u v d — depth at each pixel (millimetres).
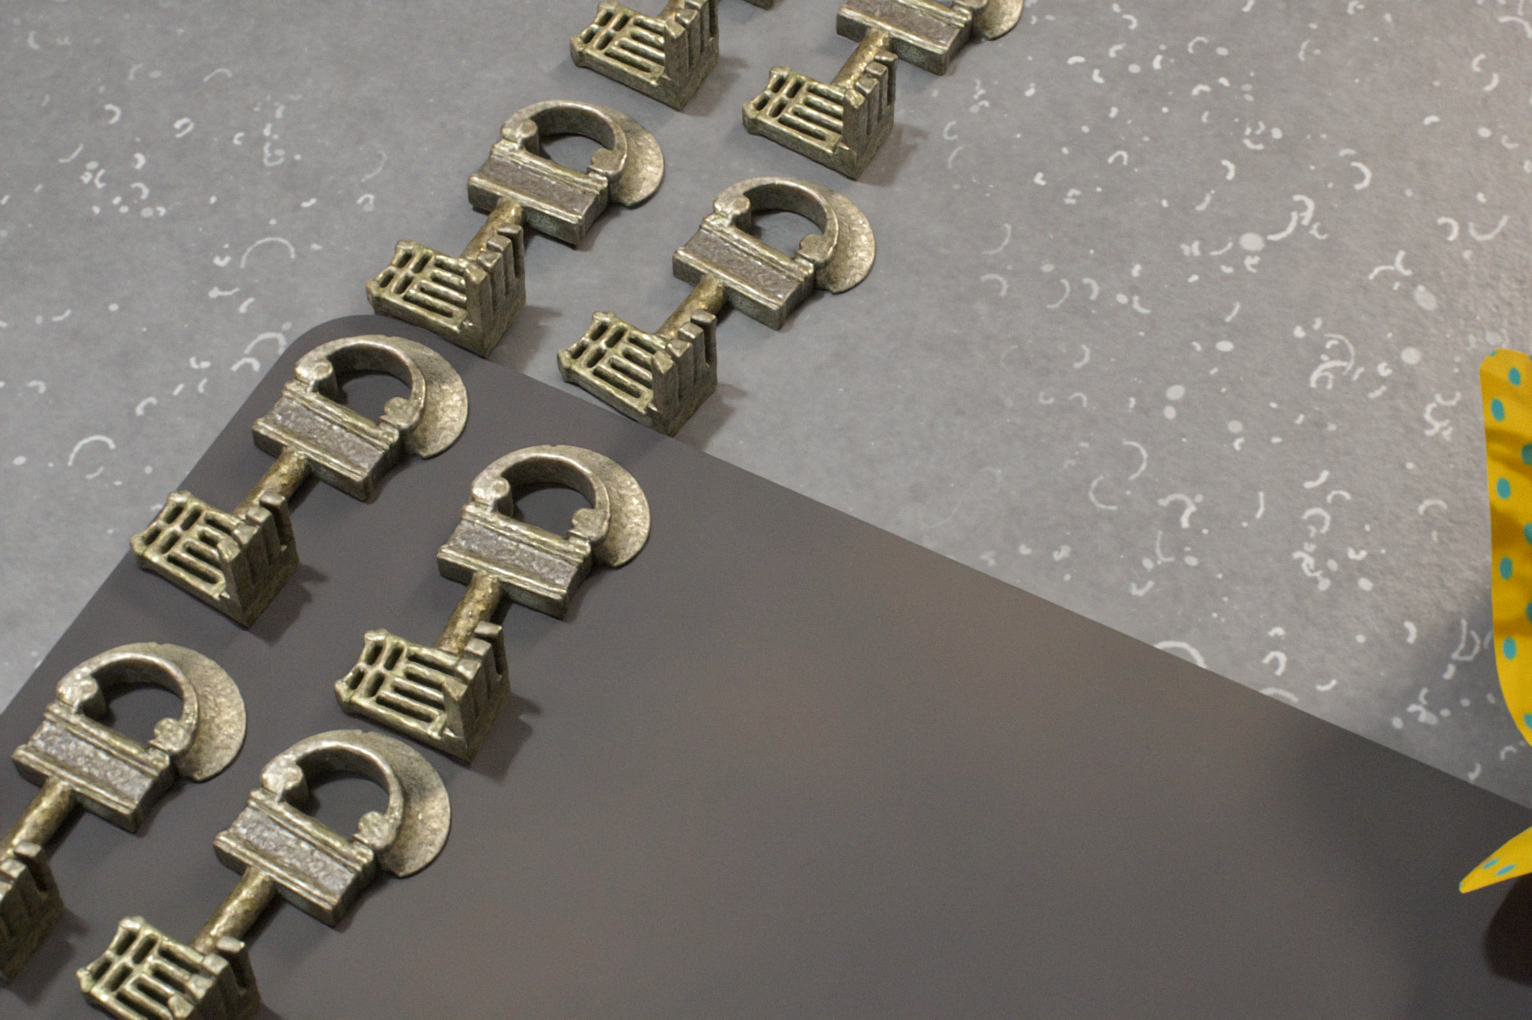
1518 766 559
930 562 581
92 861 545
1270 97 651
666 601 576
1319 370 610
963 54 658
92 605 575
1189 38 661
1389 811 550
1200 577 583
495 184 626
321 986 531
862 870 544
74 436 601
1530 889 541
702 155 642
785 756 557
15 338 615
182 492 583
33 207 634
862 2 658
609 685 565
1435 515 591
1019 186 637
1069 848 546
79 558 585
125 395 607
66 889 542
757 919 538
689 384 594
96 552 586
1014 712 562
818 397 607
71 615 578
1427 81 654
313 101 651
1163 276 624
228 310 619
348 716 562
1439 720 565
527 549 575
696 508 588
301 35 661
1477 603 579
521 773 555
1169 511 591
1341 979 532
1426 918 538
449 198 636
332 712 562
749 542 583
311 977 532
